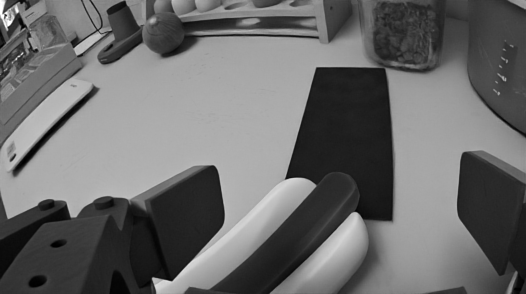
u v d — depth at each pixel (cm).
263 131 24.8
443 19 35.6
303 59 32.5
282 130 24.4
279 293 11.2
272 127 24.9
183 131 27.3
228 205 19.9
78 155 29.1
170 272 6.3
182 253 6.9
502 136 18.2
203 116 28.3
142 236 5.7
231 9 42.0
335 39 34.9
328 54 32.3
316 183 18.9
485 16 16.3
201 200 8.3
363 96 24.4
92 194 23.6
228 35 43.3
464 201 7.1
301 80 29.3
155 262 6.0
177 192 7.1
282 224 13.4
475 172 6.3
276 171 21.3
